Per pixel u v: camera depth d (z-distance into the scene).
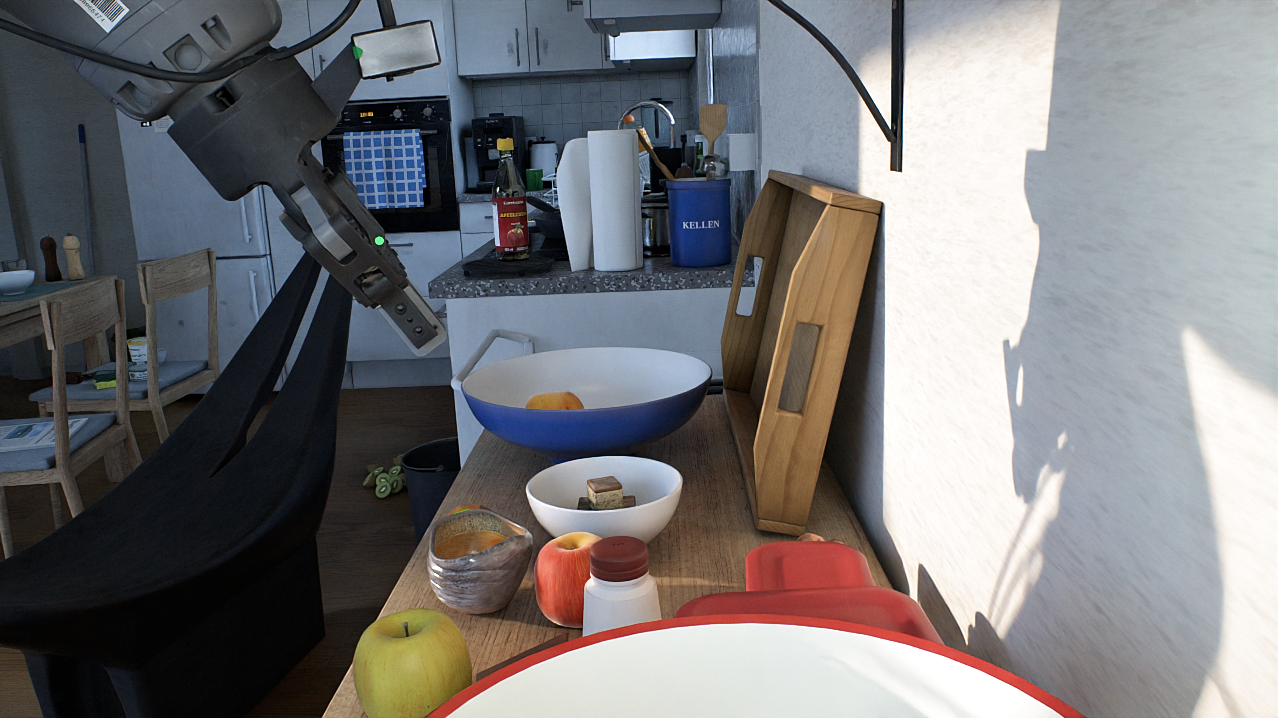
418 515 2.752
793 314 0.836
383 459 3.636
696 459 1.106
